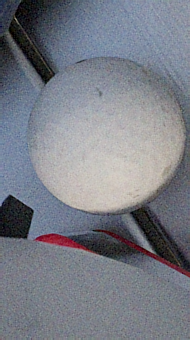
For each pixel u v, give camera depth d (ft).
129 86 0.575
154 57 0.685
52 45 0.698
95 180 0.572
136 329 0.191
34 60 0.720
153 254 0.662
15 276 0.198
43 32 0.697
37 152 0.589
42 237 0.613
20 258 0.210
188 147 0.692
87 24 0.690
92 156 0.563
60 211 0.717
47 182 0.600
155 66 0.686
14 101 0.710
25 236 0.299
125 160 0.567
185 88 0.685
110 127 0.561
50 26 0.695
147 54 0.686
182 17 0.677
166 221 0.703
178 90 0.686
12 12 0.629
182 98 0.687
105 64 0.589
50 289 0.195
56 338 0.174
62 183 0.585
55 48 0.697
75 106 0.566
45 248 0.224
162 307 0.210
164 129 0.582
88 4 0.688
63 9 0.692
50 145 0.575
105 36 0.689
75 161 0.568
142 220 0.730
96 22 0.689
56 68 0.701
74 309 0.189
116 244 0.648
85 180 0.574
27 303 0.186
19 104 0.709
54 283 0.199
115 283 0.212
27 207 0.323
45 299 0.190
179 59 0.682
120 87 0.572
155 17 0.681
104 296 0.201
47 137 0.576
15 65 0.705
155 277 0.236
